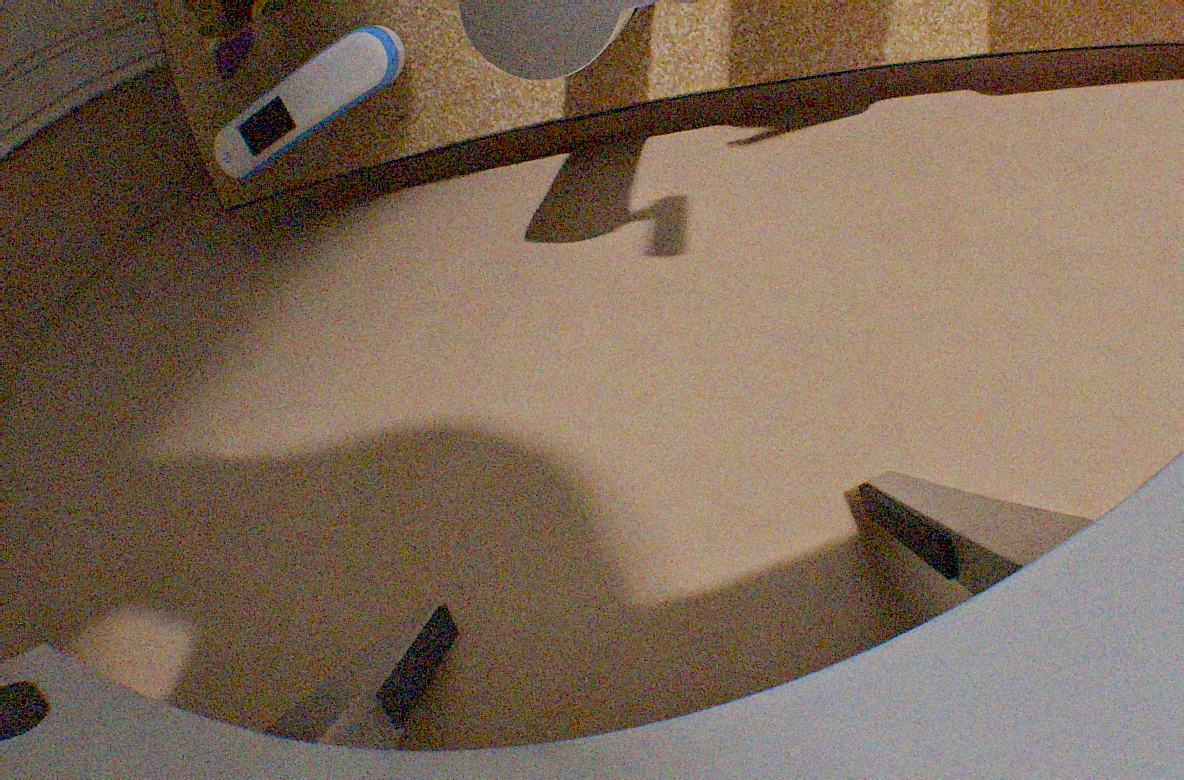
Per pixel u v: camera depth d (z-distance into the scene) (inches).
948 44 11.69
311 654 2.89
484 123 12.02
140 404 6.05
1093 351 4.79
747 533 3.92
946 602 3.09
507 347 6.56
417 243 9.95
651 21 11.19
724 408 5.18
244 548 3.80
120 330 8.88
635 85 11.85
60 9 11.93
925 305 6.01
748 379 5.48
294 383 6.35
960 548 2.49
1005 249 6.66
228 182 12.07
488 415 5.50
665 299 6.99
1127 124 9.63
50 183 11.56
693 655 3.07
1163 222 6.43
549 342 6.54
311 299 8.59
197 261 12.08
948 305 5.93
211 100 10.87
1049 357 4.89
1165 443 3.62
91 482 4.13
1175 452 3.51
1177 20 11.32
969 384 4.84
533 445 5.05
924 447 4.33
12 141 8.35
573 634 3.27
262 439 5.33
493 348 6.58
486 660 3.07
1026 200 7.65
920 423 4.57
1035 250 6.51
